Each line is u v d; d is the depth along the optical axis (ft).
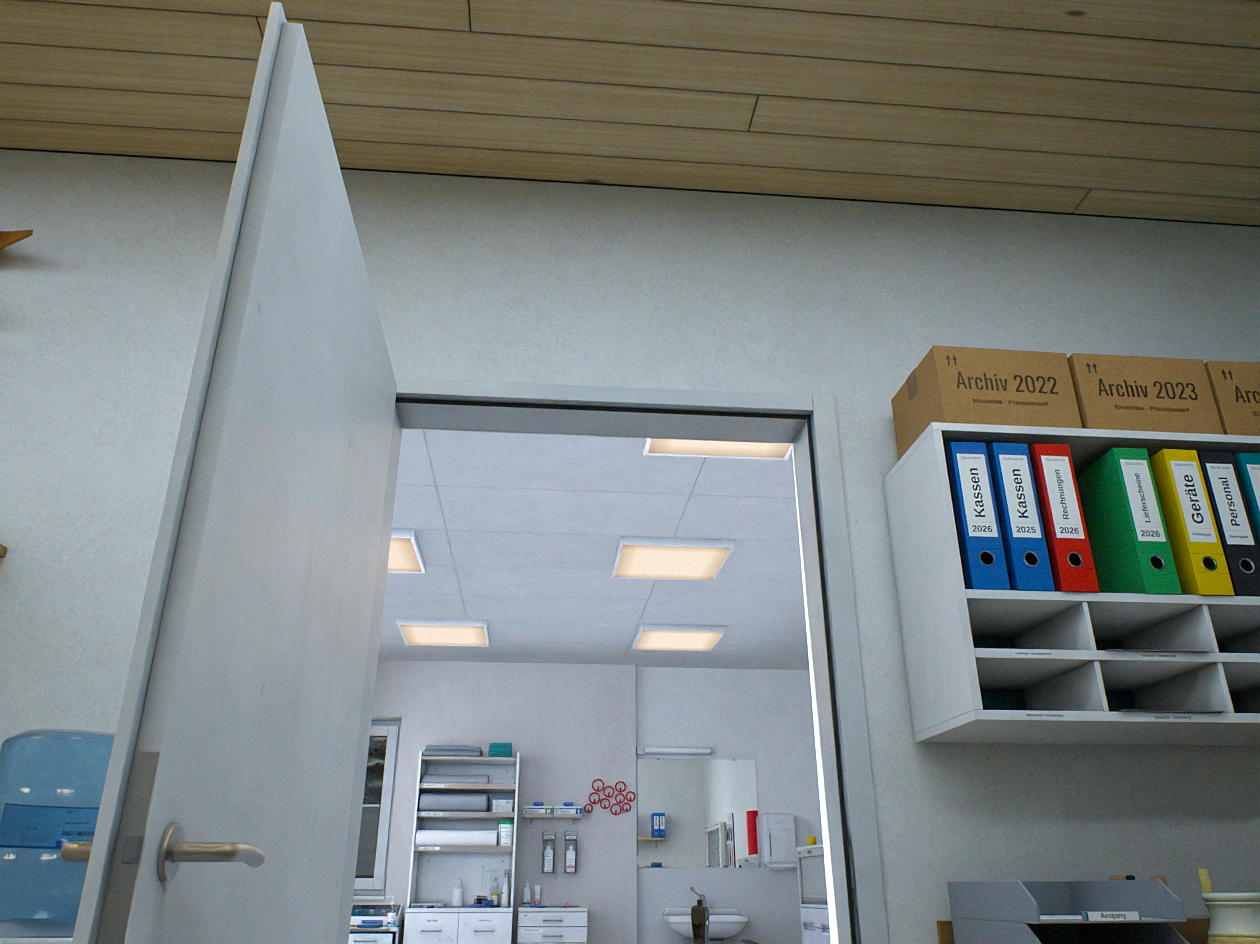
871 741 6.630
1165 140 7.870
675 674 26.507
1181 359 7.002
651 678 26.399
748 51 7.039
